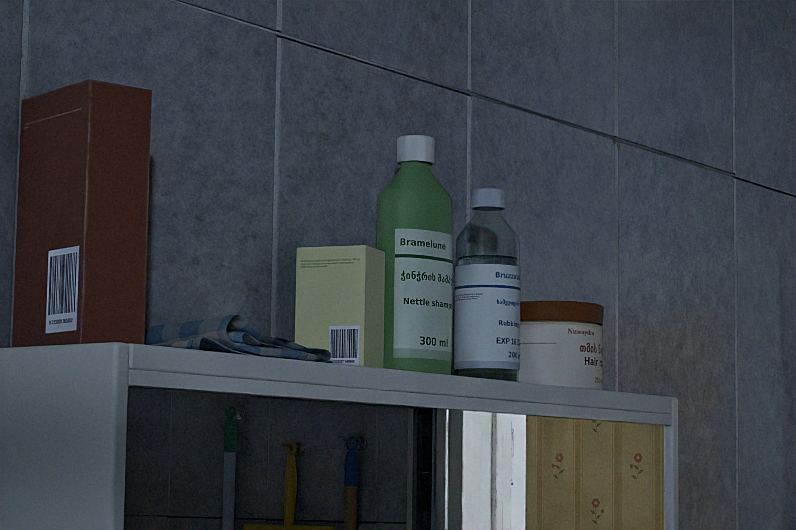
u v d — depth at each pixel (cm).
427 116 155.7
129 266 113.1
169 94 130.8
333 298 134.3
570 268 172.5
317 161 143.6
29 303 115.6
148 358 106.4
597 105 178.4
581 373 150.9
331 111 145.4
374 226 148.9
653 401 153.1
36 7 121.2
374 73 150.2
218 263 133.8
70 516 105.2
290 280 140.1
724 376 195.9
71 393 106.2
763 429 202.6
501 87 165.1
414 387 126.7
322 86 144.7
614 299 178.6
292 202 140.9
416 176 141.0
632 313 181.3
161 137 129.9
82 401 105.6
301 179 141.9
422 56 155.6
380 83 150.8
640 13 186.4
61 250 113.1
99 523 103.8
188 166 131.9
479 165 161.5
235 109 136.4
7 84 118.9
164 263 129.3
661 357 185.3
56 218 114.0
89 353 105.7
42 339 113.9
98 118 112.5
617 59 182.1
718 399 194.5
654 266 185.3
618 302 179.3
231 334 118.6
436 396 128.8
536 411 138.9
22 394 108.8
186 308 130.9
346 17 147.6
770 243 206.9
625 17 183.9
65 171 113.6
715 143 197.7
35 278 115.3
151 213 128.6
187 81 132.4
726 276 197.7
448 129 158.1
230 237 135.0
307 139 142.8
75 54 123.8
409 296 138.6
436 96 157.0
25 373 108.8
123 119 113.7
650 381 183.3
